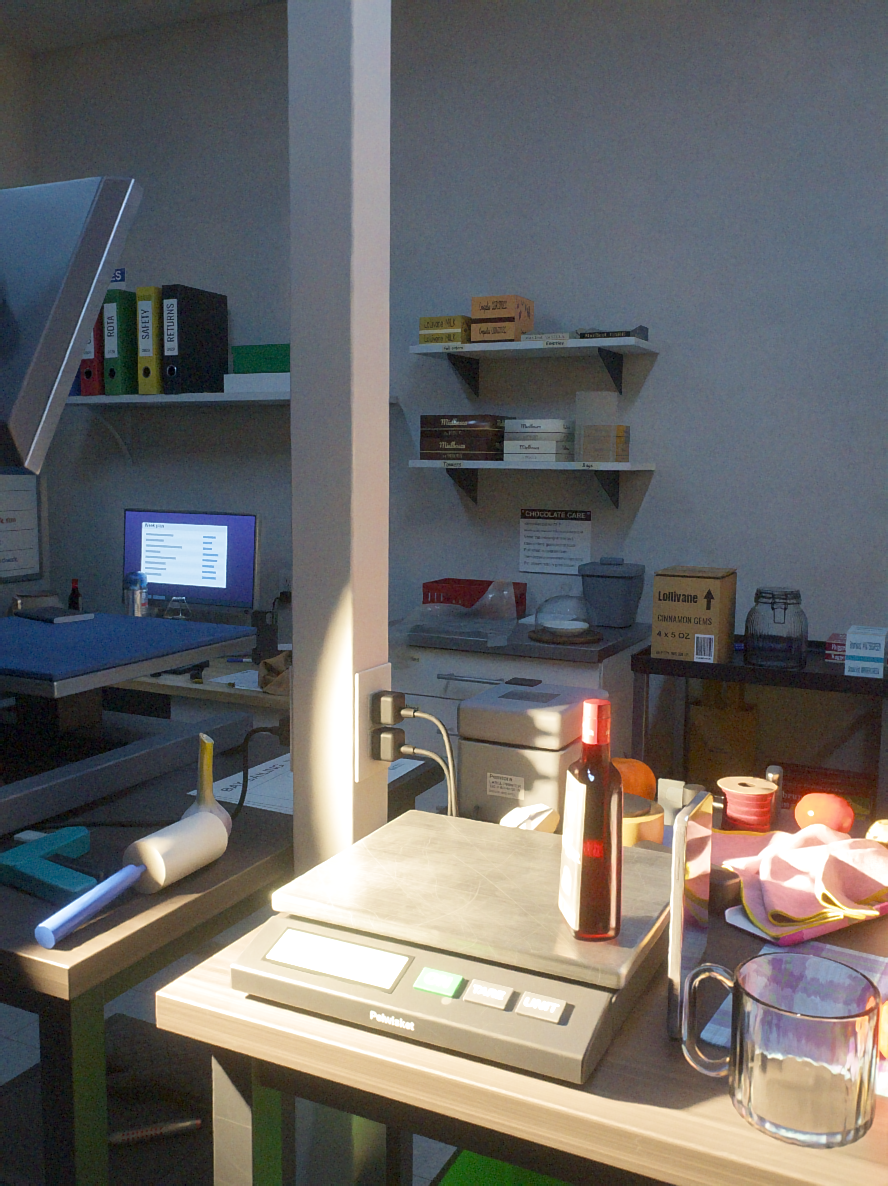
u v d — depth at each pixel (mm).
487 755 1228
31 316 1179
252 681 2793
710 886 997
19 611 1615
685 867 764
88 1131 961
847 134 2476
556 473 2870
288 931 862
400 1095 754
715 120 2600
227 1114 866
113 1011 2585
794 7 2498
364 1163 1192
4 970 920
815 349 2554
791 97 2520
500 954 802
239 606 3131
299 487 1109
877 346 2495
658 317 2709
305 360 1090
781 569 2641
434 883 914
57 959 900
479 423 2724
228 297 3271
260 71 3141
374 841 1013
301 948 842
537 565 2914
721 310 2640
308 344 1087
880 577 2544
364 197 1066
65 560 3675
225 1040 820
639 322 2731
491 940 808
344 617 1101
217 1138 874
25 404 1144
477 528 2988
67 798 1233
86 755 1420
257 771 1435
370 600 1126
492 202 2870
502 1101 719
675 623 2340
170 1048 1545
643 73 2663
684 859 761
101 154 3427
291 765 1153
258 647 3022
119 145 3393
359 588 1105
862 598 2566
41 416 1166
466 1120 733
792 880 1038
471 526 2995
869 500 2537
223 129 3217
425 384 3012
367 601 1121
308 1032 789
